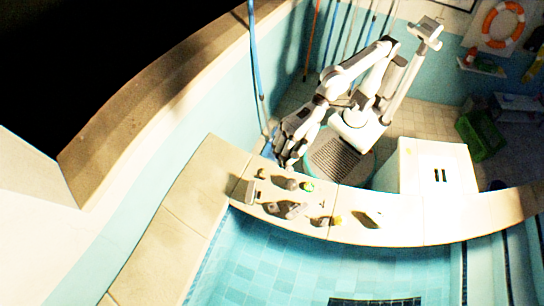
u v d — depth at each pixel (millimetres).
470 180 797
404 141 1042
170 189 352
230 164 644
